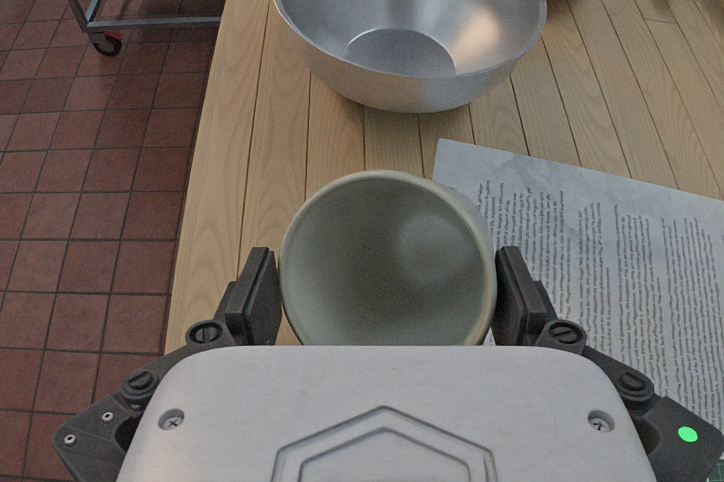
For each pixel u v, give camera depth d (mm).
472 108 402
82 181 1384
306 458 83
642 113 416
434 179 367
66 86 1548
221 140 372
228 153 367
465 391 96
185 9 1744
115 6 1740
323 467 82
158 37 1669
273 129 379
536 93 416
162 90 1556
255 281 155
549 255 345
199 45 1657
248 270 158
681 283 341
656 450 105
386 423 89
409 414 91
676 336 322
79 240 1302
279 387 98
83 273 1258
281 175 361
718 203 377
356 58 418
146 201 1367
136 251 1298
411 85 309
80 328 1191
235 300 144
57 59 1603
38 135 1451
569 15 470
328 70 323
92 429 113
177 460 83
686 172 390
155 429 90
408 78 297
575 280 337
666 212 369
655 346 318
